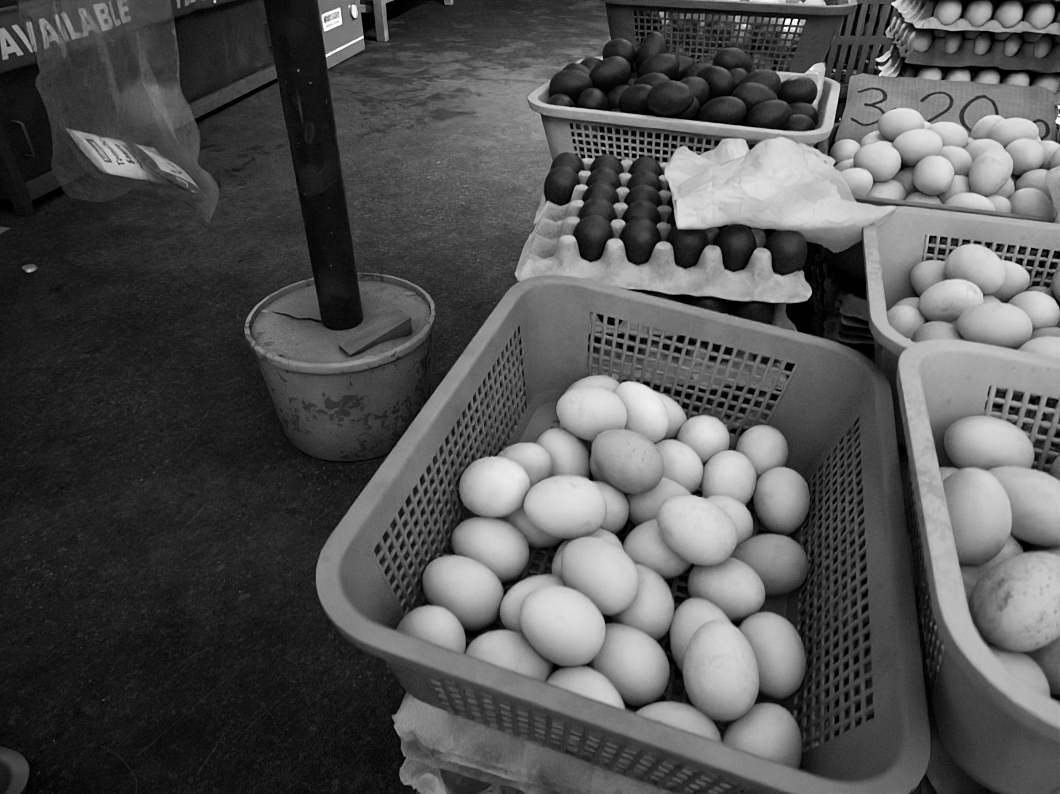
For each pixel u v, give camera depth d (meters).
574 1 4.494
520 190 2.048
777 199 0.739
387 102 2.726
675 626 0.506
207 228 1.831
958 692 0.367
